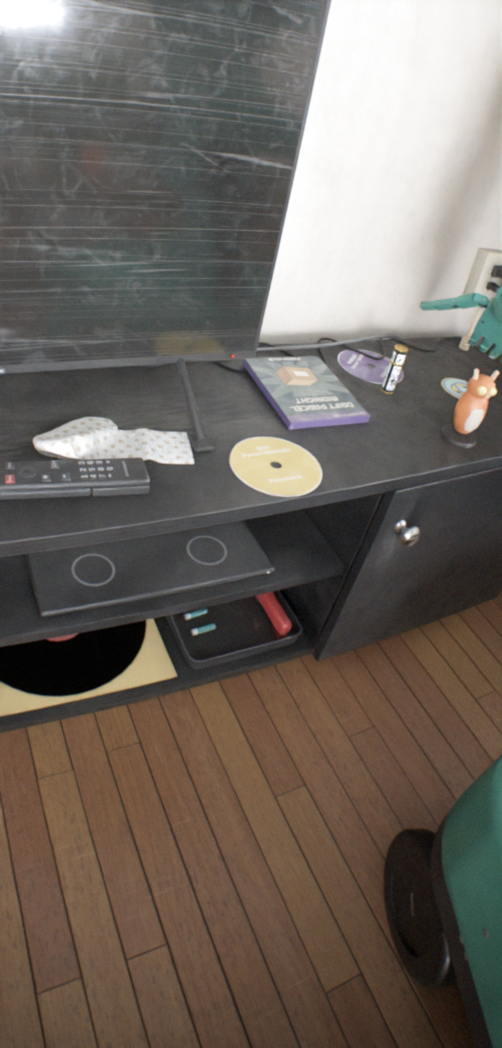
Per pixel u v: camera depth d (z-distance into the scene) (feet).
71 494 2.172
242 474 2.463
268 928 2.293
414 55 3.111
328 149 3.223
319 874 2.521
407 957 2.129
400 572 3.095
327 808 2.813
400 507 2.747
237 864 2.519
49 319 2.377
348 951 2.244
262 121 2.285
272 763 3.000
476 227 3.948
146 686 2.945
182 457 2.489
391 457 2.743
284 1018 2.007
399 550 2.961
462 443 2.912
